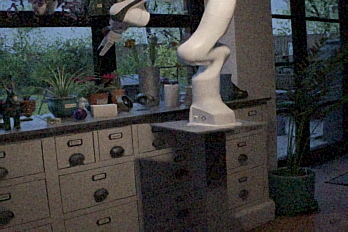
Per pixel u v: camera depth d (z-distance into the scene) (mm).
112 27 2317
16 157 1948
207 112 2036
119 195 2315
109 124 2253
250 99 2907
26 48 38864
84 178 2177
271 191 3284
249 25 3335
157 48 16421
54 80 18251
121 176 2317
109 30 2317
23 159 1970
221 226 2168
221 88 2867
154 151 2447
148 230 2451
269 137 3560
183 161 2588
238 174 2903
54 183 2073
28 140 1980
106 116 2298
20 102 2006
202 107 2061
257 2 3385
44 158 2035
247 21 3319
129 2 2126
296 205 3195
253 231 2937
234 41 3247
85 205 2187
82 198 2175
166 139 2498
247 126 2031
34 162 2005
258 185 3045
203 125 2030
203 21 2011
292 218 3133
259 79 3440
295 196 3185
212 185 2123
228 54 2137
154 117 2434
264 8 3442
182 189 2596
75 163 2141
